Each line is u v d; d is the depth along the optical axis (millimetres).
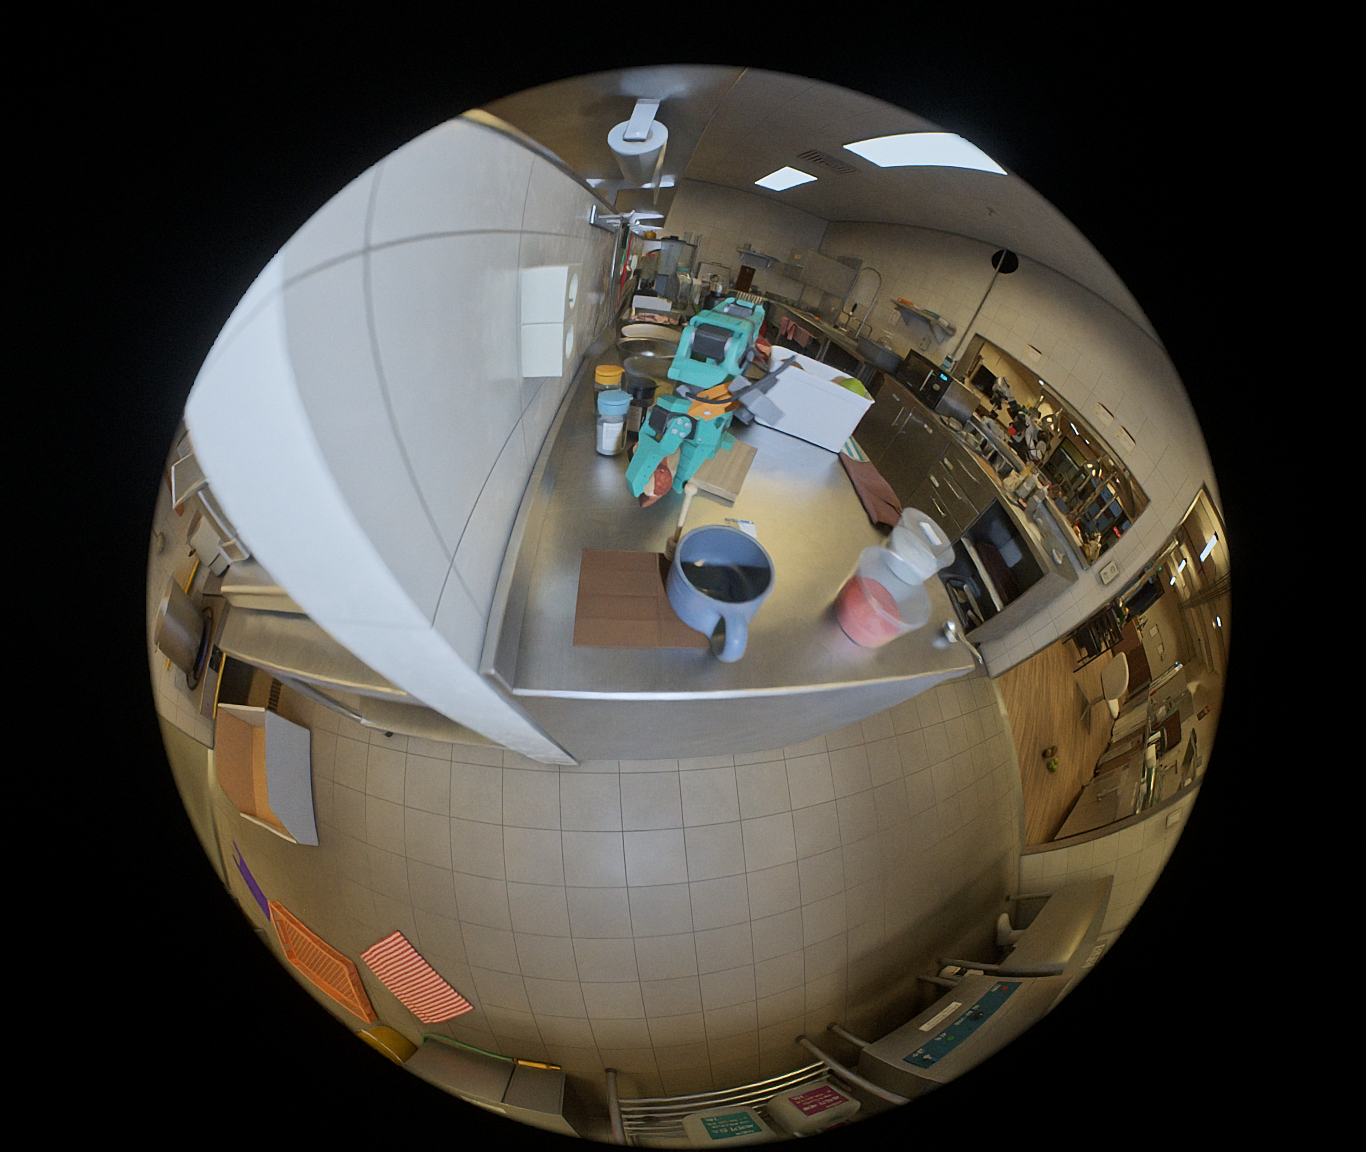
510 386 239
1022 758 1327
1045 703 1638
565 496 430
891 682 388
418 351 96
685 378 254
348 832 582
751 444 598
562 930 678
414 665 214
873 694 454
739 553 381
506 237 112
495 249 110
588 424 535
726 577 393
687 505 339
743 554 378
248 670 612
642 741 588
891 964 665
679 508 458
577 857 836
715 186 1900
